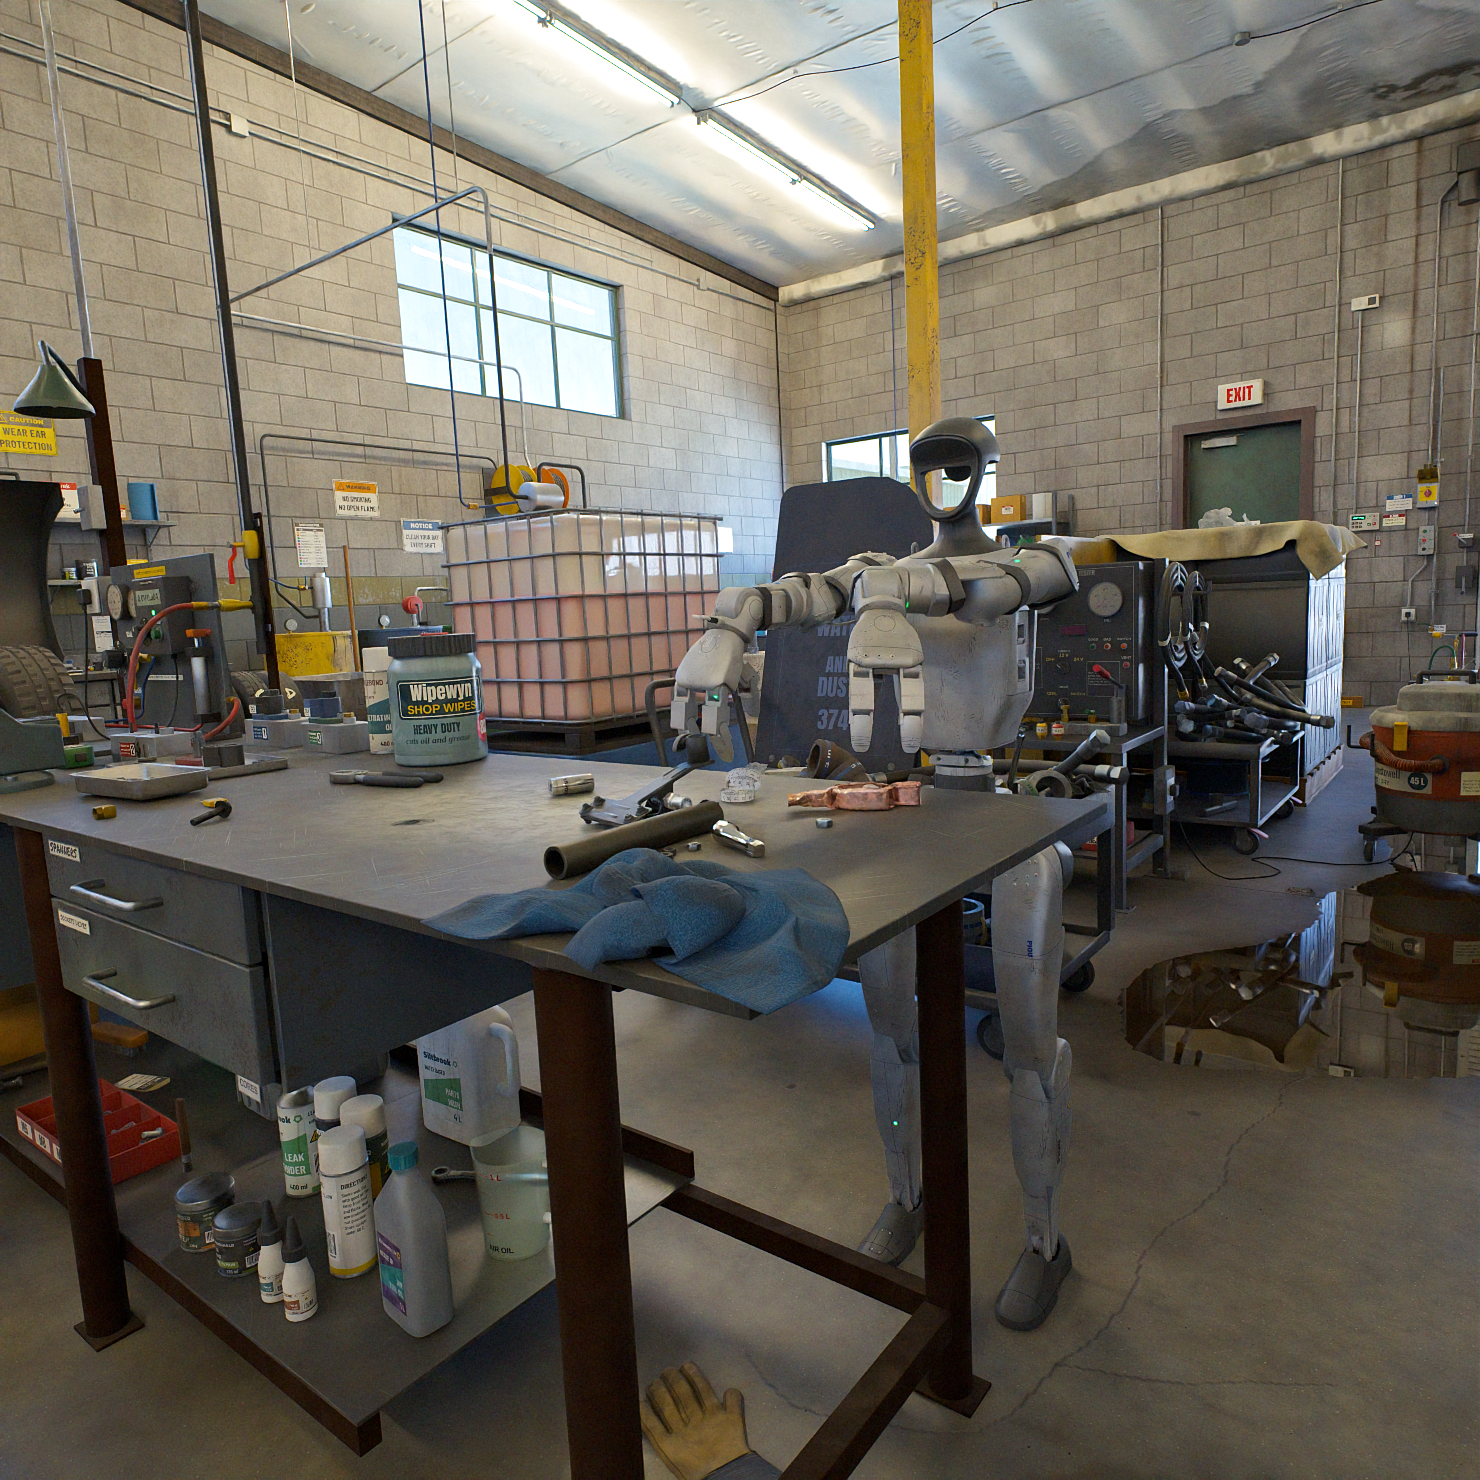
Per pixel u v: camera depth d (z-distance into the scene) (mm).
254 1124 1897
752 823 1145
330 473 7006
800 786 1361
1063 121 7579
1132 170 8341
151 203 6035
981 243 9551
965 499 1445
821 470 11152
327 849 1119
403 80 6923
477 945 798
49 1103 1943
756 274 10508
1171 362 8849
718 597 1294
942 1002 1270
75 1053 1493
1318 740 5028
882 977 1585
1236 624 4833
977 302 9833
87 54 5741
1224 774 4373
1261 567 4736
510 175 8057
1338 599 5367
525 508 4953
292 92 6682
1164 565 3581
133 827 1303
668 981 673
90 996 1395
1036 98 7261
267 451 6651
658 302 9535
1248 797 4335
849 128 7638
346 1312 1365
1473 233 7482
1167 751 4034
